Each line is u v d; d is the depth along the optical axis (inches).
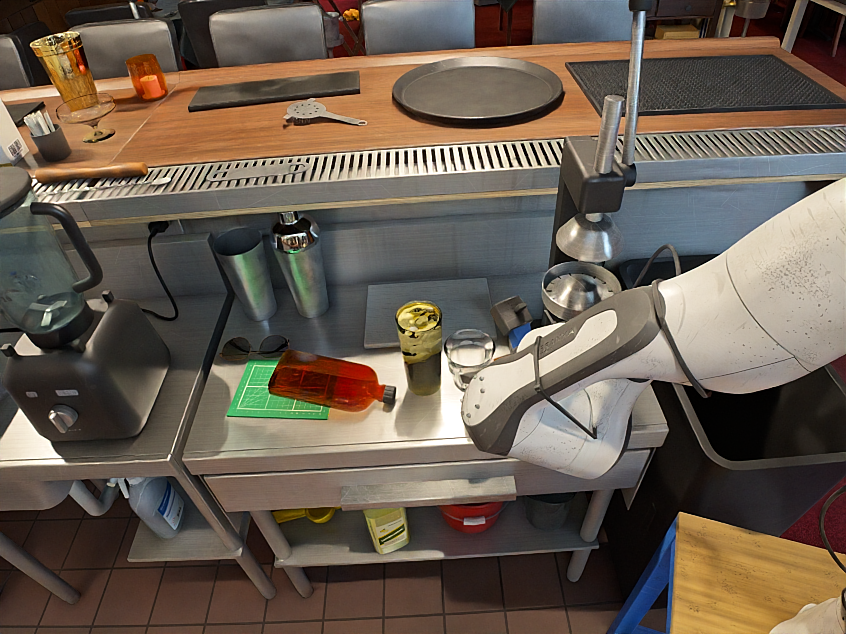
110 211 35.48
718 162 34.70
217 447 34.66
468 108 41.68
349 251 43.85
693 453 35.09
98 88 51.00
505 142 37.78
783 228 13.97
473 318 41.63
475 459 35.42
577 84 44.84
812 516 58.89
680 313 15.87
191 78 50.93
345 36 205.05
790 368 14.65
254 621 54.26
